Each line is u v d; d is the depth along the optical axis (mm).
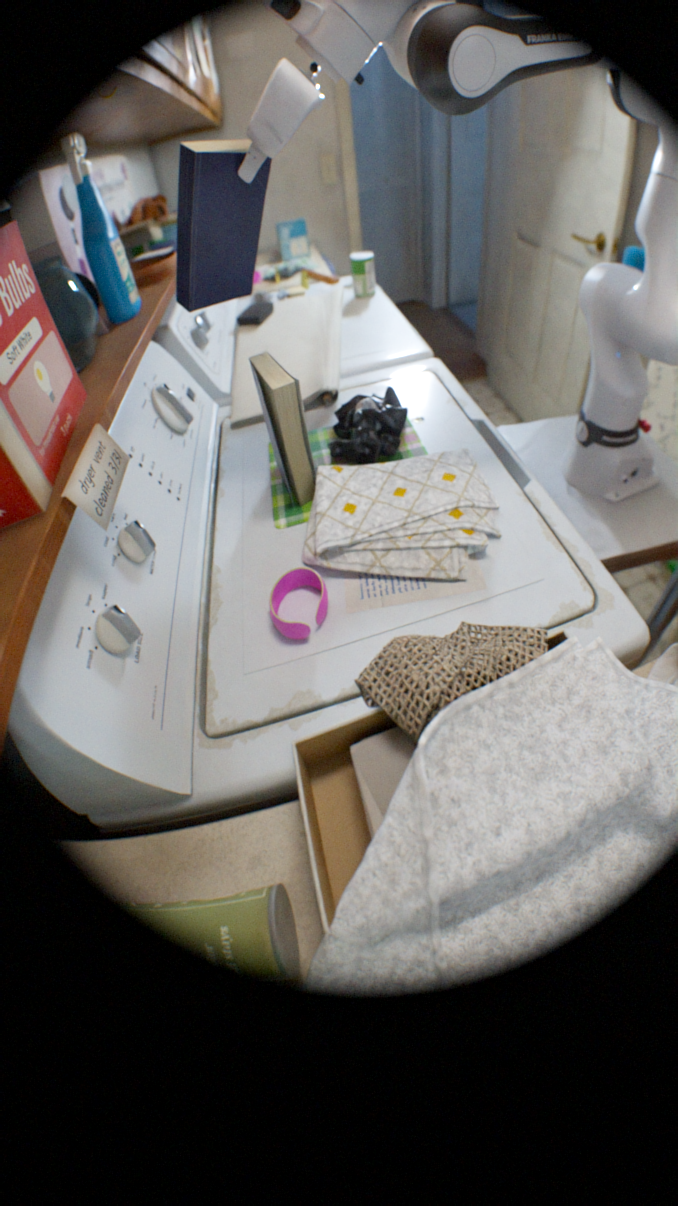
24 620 233
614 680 376
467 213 3207
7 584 243
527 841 250
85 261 687
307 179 1723
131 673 353
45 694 267
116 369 477
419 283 3736
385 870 237
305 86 342
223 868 301
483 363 2822
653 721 316
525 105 1617
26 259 333
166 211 899
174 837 318
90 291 611
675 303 542
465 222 3252
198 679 427
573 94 1309
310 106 349
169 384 689
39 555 263
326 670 422
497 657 346
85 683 304
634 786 264
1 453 256
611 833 284
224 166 412
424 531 505
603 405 720
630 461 767
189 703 399
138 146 1343
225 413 823
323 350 929
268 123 350
